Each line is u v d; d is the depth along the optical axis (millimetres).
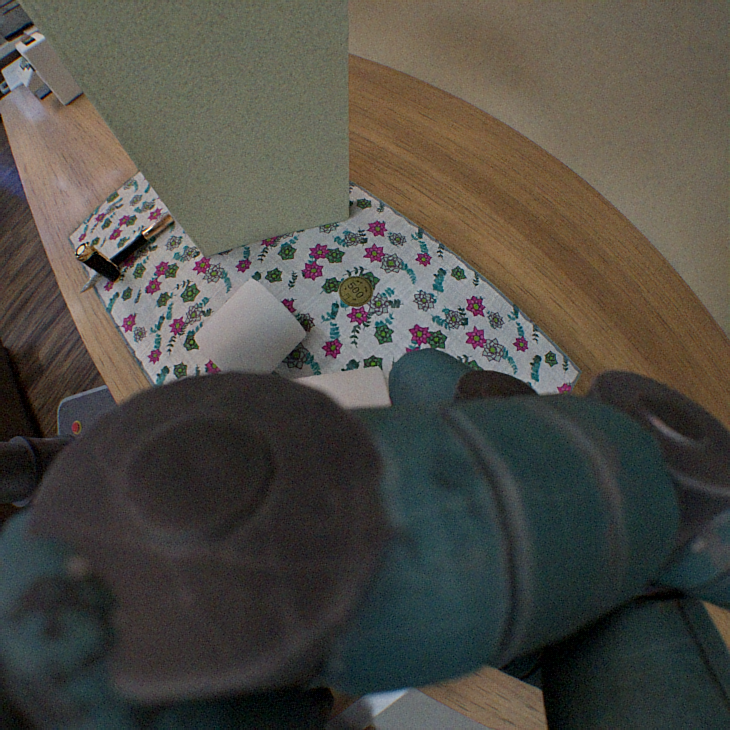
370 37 303
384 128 283
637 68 149
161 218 229
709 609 156
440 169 267
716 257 206
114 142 284
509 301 229
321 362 212
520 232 251
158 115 103
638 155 211
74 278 227
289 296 223
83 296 222
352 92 305
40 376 1017
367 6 258
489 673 154
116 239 237
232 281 226
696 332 237
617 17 128
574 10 145
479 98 298
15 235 1241
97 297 222
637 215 261
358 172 261
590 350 224
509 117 293
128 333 213
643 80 153
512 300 231
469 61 260
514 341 221
